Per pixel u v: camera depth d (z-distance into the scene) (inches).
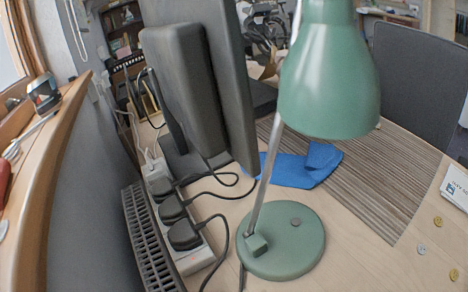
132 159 42.68
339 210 12.78
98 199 15.41
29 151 7.50
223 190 16.22
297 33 6.44
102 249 11.38
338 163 15.65
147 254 14.19
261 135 20.65
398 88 24.60
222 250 12.23
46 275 4.84
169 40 7.43
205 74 8.71
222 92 9.26
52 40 17.94
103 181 18.95
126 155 39.53
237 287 10.12
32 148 7.49
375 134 17.67
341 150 17.02
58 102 11.90
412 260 8.21
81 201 11.97
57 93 11.70
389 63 24.29
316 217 12.00
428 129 21.92
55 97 11.52
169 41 7.47
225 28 6.53
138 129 26.47
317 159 16.33
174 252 11.31
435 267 7.05
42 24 15.99
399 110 25.84
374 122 5.85
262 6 23.47
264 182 9.20
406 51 21.10
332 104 5.54
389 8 88.94
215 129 10.29
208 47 8.41
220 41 7.24
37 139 8.26
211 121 9.96
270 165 8.82
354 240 10.77
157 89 15.58
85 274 7.71
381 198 12.36
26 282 2.56
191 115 9.50
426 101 20.99
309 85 5.68
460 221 8.24
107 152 25.54
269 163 8.76
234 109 8.92
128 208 18.04
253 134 9.30
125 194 19.62
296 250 10.55
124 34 89.86
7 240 3.04
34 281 2.88
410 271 7.75
